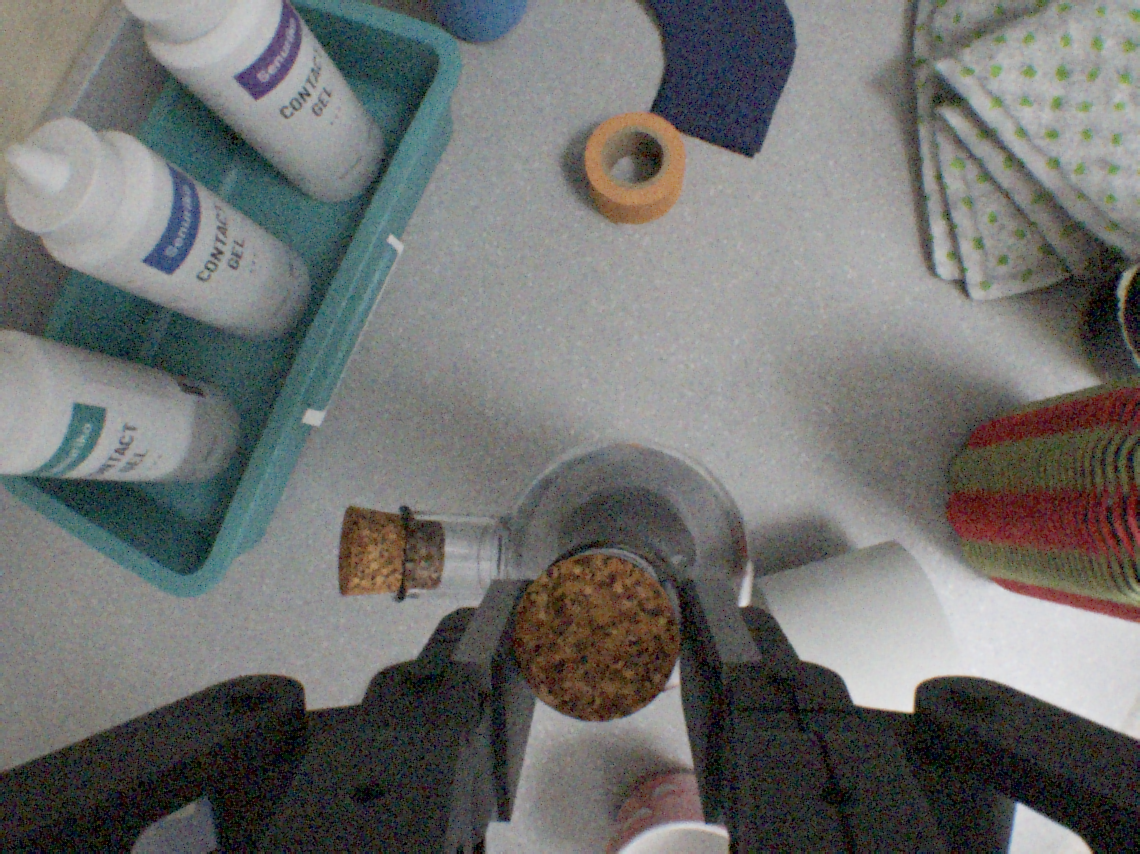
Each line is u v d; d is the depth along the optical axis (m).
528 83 0.377
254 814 0.071
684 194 0.363
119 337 0.362
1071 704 0.324
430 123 0.316
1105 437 0.214
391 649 0.358
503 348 0.365
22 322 0.358
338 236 0.375
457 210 0.374
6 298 0.341
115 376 0.279
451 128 0.366
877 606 0.268
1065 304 0.340
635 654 0.094
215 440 0.347
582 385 0.360
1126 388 0.227
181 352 0.379
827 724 0.068
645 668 0.094
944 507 0.338
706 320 0.357
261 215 0.381
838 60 0.362
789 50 0.360
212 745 0.065
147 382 0.300
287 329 0.369
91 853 0.054
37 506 0.320
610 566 0.095
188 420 0.324
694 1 0.367
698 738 0.096
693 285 0.359
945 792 0.067
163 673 0.369
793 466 0.347
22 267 0.343
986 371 0.342
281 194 0.381
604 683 0.094
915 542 0.338
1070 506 0.225
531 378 0.363
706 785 0.088
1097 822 0.053
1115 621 0.325
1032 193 0.318
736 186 0.361
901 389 0.345
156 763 0.061
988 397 0.341
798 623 0.272
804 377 0.350
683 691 0.118
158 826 0.362
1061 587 0.254
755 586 0.305
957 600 0.334
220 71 0.251
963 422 0.341
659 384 0.356
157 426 0.301
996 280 0.335
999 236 0.330
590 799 0.343
